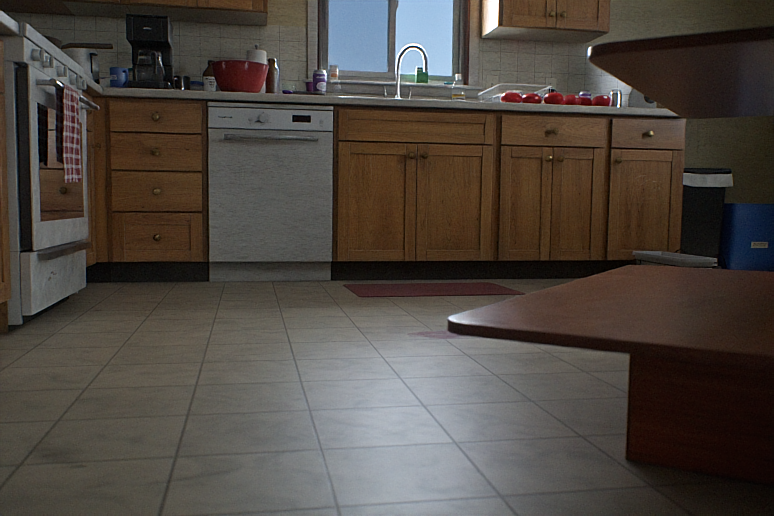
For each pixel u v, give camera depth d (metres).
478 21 4.282
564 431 1.310
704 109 1.660
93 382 1.619
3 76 2.096
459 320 1.066
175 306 2.777
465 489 1.040
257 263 3.649
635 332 0.984
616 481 1.077
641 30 4.485
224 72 3.495
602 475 1.100
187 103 3.468
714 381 1.084
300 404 1.464
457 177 3.729
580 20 4.064
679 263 3.447
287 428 1.309
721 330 1.007
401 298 3.084
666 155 3.925
